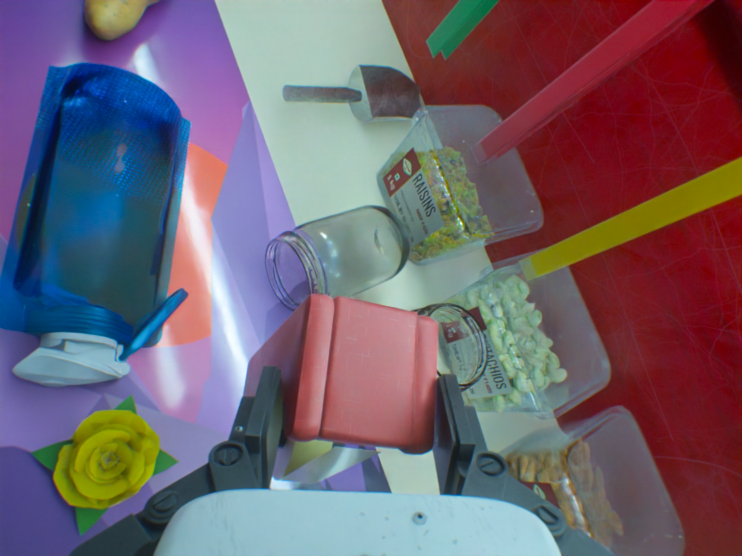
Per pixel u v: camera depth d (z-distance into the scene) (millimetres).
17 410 336
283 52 558
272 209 484
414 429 188
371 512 125
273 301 454
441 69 613
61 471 327
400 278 539
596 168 483
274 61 547
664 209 379
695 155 413
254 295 446
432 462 486
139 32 473
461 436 167
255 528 119
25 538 317
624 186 465
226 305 431
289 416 176
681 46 404
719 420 442
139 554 135
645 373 487
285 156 514
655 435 493
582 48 469
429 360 198
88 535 333
